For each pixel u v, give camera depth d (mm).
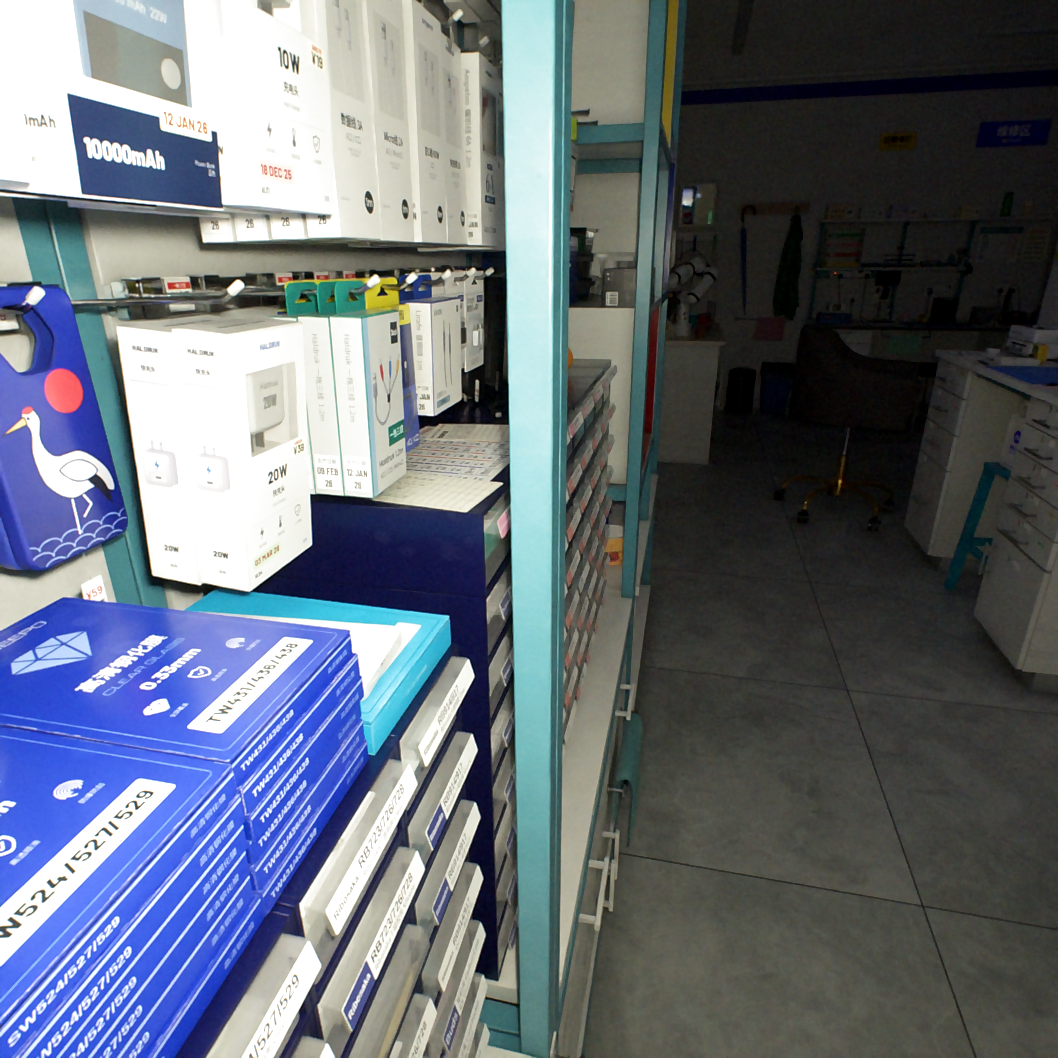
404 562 590
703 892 1487
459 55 699
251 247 736
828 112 5362
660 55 1222
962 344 5691
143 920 227
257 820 288
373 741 397
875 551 3196
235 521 446
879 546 3250
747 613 2649
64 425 419
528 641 515
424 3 833
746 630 2528
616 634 1467
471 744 533
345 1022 389
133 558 615
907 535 3376
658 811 1705
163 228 613
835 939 1383
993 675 2247
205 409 420
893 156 5372
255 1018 325
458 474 657
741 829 1650
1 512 393
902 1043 1199
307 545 534
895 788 1773
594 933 1311
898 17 5059
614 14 1266
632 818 1438
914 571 2990
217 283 650
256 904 294
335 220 483
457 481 633
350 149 491
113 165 272
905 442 5055
